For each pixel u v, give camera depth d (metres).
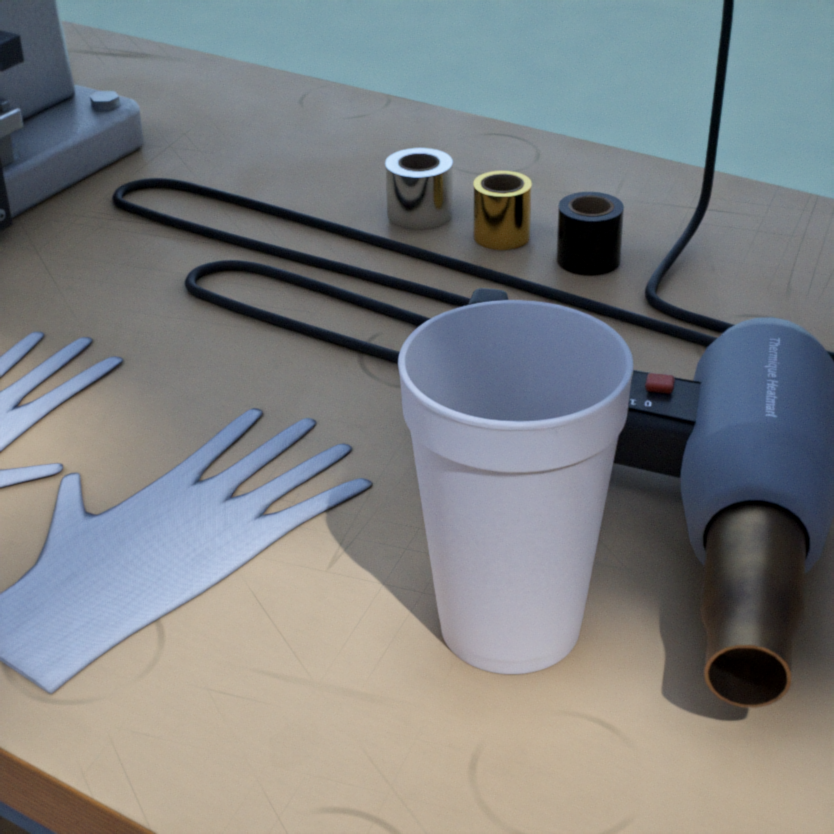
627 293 0.943
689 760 0.623
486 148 1.127
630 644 0.681
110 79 1.258
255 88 1.234
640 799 0.606
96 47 1.321
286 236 1.016
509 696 0.656
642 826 0.594
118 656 0.681
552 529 0.612
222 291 0.956
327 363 0.883
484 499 0.600
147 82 1.250
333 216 1.039
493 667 0.665
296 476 0.788
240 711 0.651
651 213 1.034
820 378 0.740
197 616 0.703
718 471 0.683
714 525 0.675
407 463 0.799
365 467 0.797
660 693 0.655
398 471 0.793
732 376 0.734
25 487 0.788
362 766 0.624
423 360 0.637
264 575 0.726
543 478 0.591
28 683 0.668
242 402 0.850
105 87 1.244
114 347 0.902
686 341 0.895
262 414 0.840
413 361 0.628
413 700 0.655
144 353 0.896
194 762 0.627
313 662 0.676
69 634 0.690
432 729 0.640
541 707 0.650
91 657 0.679
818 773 0.615
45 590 0.716
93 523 0.758
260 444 0.816
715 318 0.916
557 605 0.644
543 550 0.618
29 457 0.811
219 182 1.088
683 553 0.733
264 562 0.734
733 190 1.061
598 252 0.953
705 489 0.683
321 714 0.649
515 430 0.573
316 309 0.935
